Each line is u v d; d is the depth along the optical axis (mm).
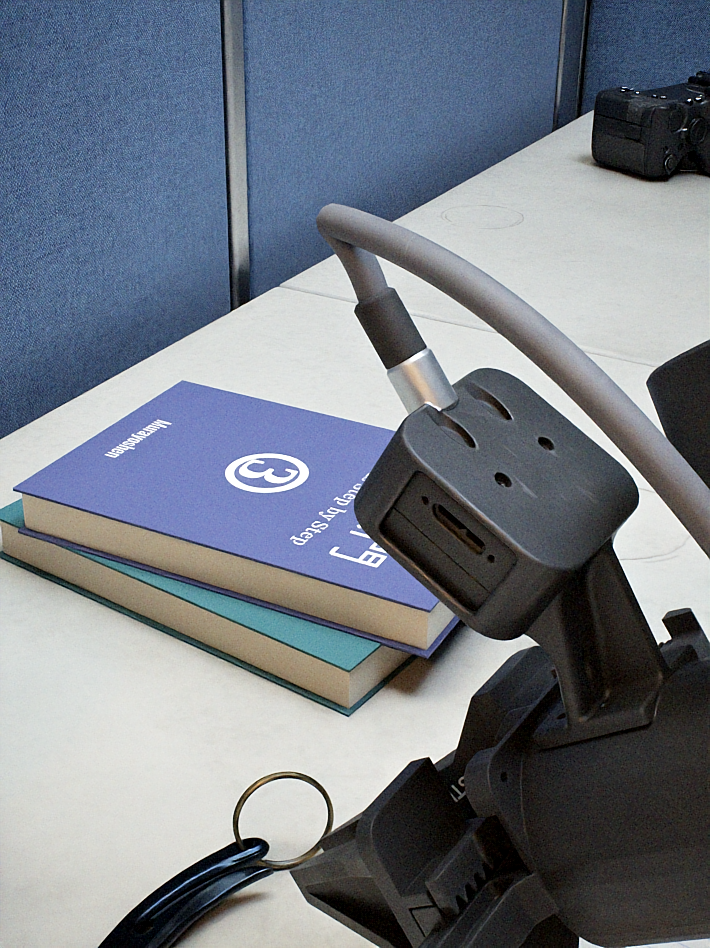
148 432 618
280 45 894
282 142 924
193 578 547
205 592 541
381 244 263
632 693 292
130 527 552
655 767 277
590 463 300
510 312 236
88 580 575
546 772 297
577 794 289
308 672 515
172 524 545
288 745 492
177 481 577
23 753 487
